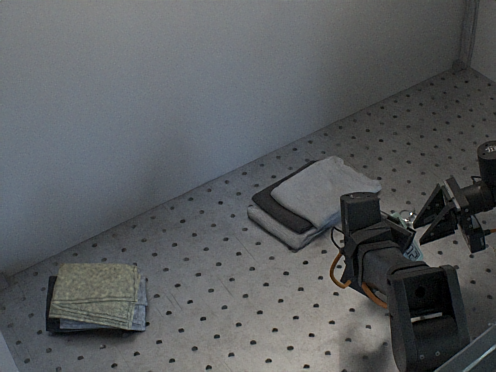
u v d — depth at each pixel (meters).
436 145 1.633
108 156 1.366
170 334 1.261
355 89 1.697
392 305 0.776
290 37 1.464
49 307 1.289
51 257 1.429
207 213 1.504
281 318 1.274
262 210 1.480
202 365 1.204
